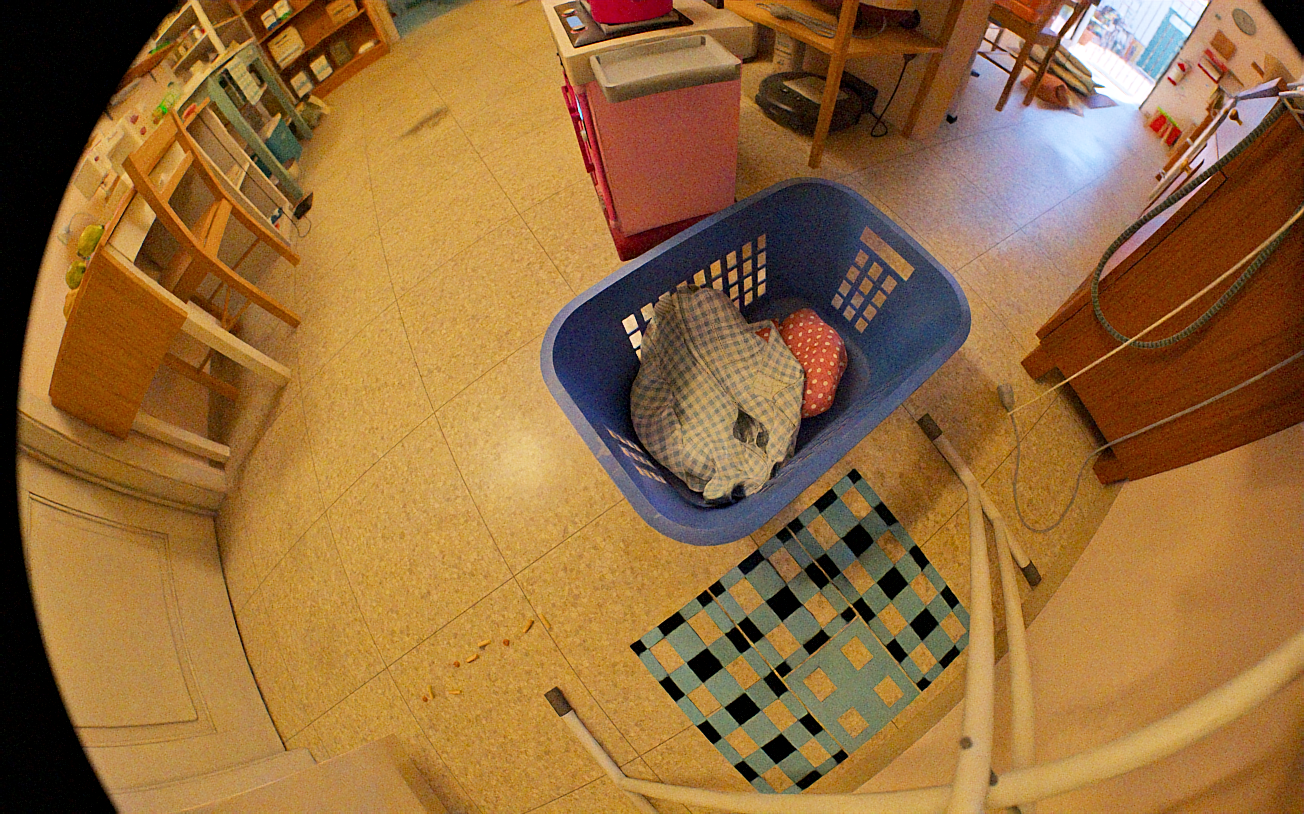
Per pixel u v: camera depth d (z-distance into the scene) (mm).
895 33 678
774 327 732
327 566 667
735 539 447
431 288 847
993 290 869
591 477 735
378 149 1059
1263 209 149
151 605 292
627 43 388
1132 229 383
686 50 410
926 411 779
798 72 998
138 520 327
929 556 706
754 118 1020
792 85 962
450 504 715
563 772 591
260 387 781
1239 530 274
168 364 453
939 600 681
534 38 1277
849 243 657
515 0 1580
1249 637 167
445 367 790
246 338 831
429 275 859
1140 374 528
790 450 703
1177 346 424
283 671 583
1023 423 778
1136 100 1806
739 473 675
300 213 958
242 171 610
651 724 624
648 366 680
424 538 696
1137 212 1071
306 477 717
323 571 663
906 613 676
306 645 611
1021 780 160
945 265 881
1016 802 155
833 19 680
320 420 755
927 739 540
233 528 666
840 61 630
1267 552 200
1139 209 1082
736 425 687
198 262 406
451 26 1517
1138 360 519
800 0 724
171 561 421
